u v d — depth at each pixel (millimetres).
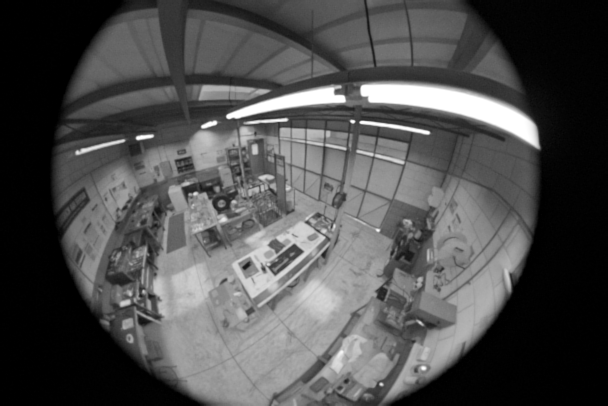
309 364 688
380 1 167
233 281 1257
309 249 1852
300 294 1746
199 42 375
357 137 1261
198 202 2787
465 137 992
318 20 346
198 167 4063
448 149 1444
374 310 872
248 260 1611
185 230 2819
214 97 1630
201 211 2460
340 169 3597
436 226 1375
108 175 1183
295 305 1561
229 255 2394
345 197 1574
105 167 1098
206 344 732
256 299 1114
